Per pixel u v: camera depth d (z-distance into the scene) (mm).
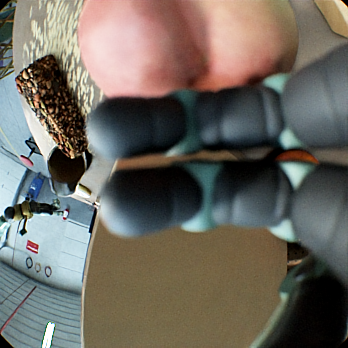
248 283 82
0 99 673
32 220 2726
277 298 104
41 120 85
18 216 220
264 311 81
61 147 120
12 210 209
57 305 1548
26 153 2077
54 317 1048
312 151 119
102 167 232
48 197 3362
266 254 113
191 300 54
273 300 97
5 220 182
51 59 59
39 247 2557
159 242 60
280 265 130
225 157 123
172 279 55
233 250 86
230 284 72
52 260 2671
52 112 83
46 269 2387
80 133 130
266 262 108
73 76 83
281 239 153
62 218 3453
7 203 2175
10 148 1962
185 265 62
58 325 883
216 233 82
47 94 70
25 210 242
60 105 90
